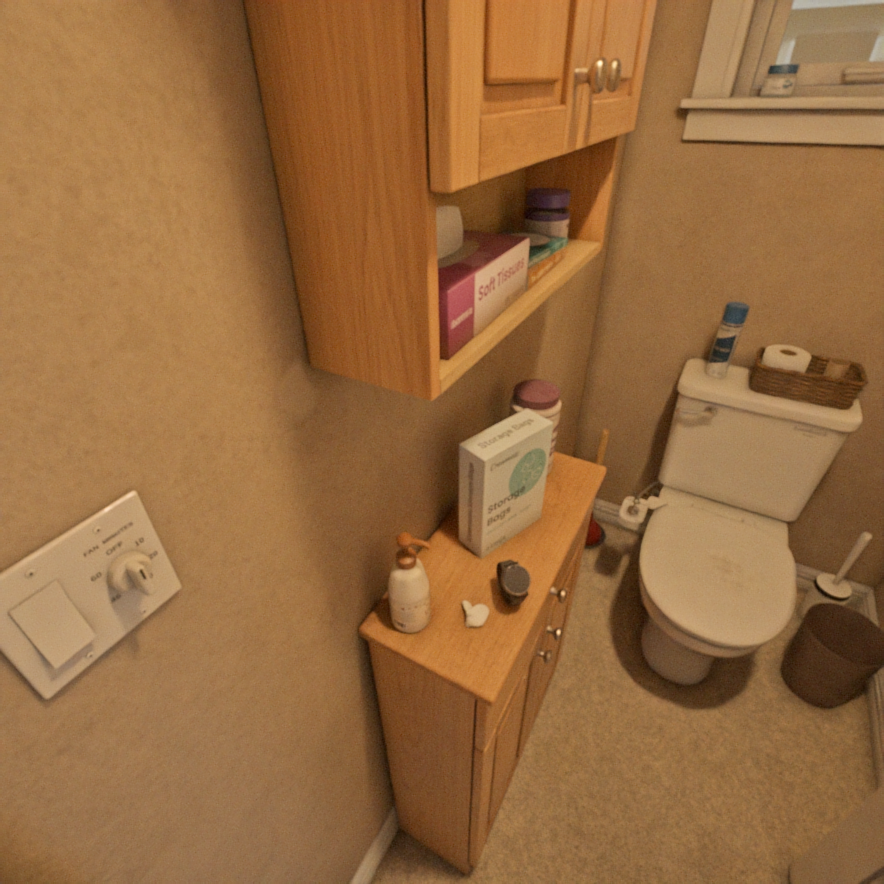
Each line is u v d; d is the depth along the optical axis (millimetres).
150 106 329
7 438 311
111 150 317
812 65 1214
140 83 321
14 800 379
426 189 366
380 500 744
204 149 368
